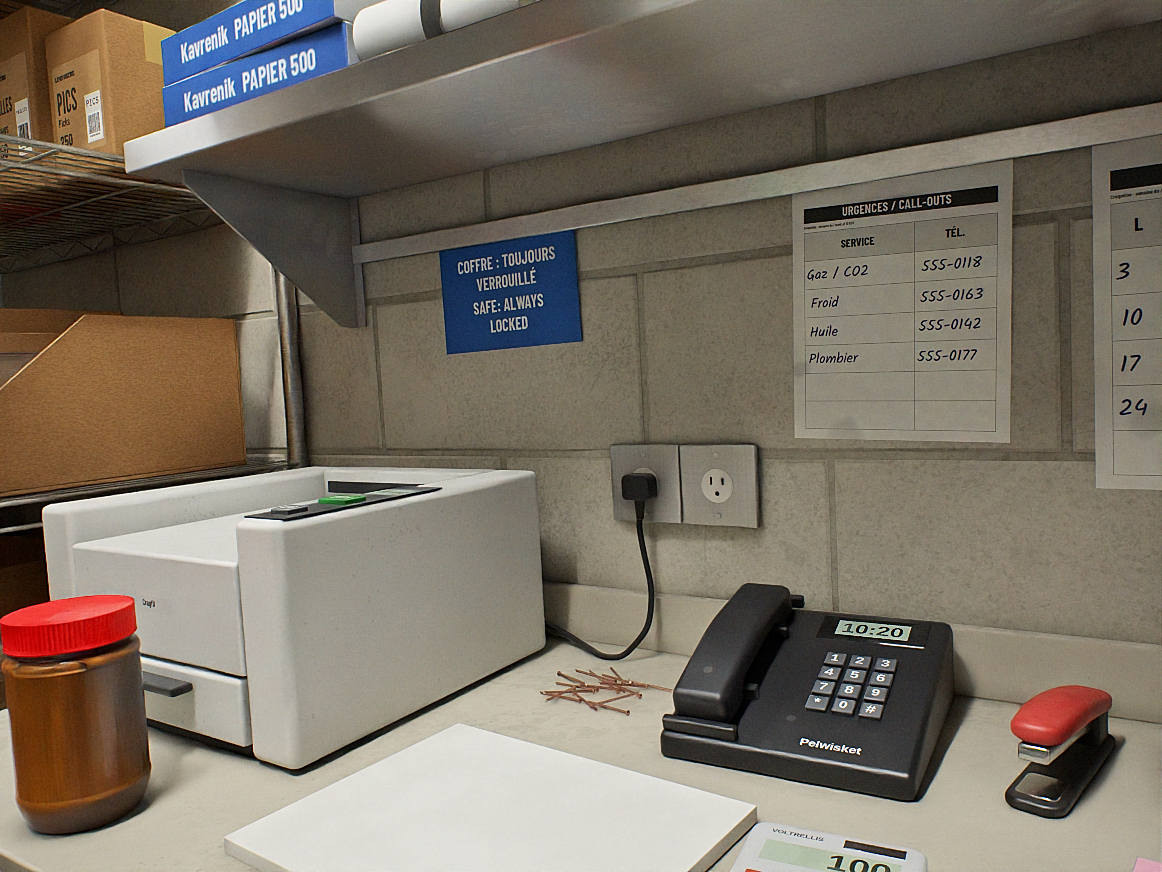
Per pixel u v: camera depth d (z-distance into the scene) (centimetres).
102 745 61.1
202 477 109.8
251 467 118.3
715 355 89.8
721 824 55.7
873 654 72.6
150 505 89.9
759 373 87.4
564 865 52.0
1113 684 71.0
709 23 62.9
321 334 121.5
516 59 68.0
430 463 112.4
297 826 58.3
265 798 64.9
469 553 85.0
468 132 87.2
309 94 79.7
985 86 74.2
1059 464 73.7
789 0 59.6
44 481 98.7
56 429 99.8
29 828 62.2
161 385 110.7
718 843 53.7
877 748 62.1
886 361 80.3
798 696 69.3
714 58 70.0
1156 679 69.4
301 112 80.5
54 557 85.2
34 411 97.9
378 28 77.2
